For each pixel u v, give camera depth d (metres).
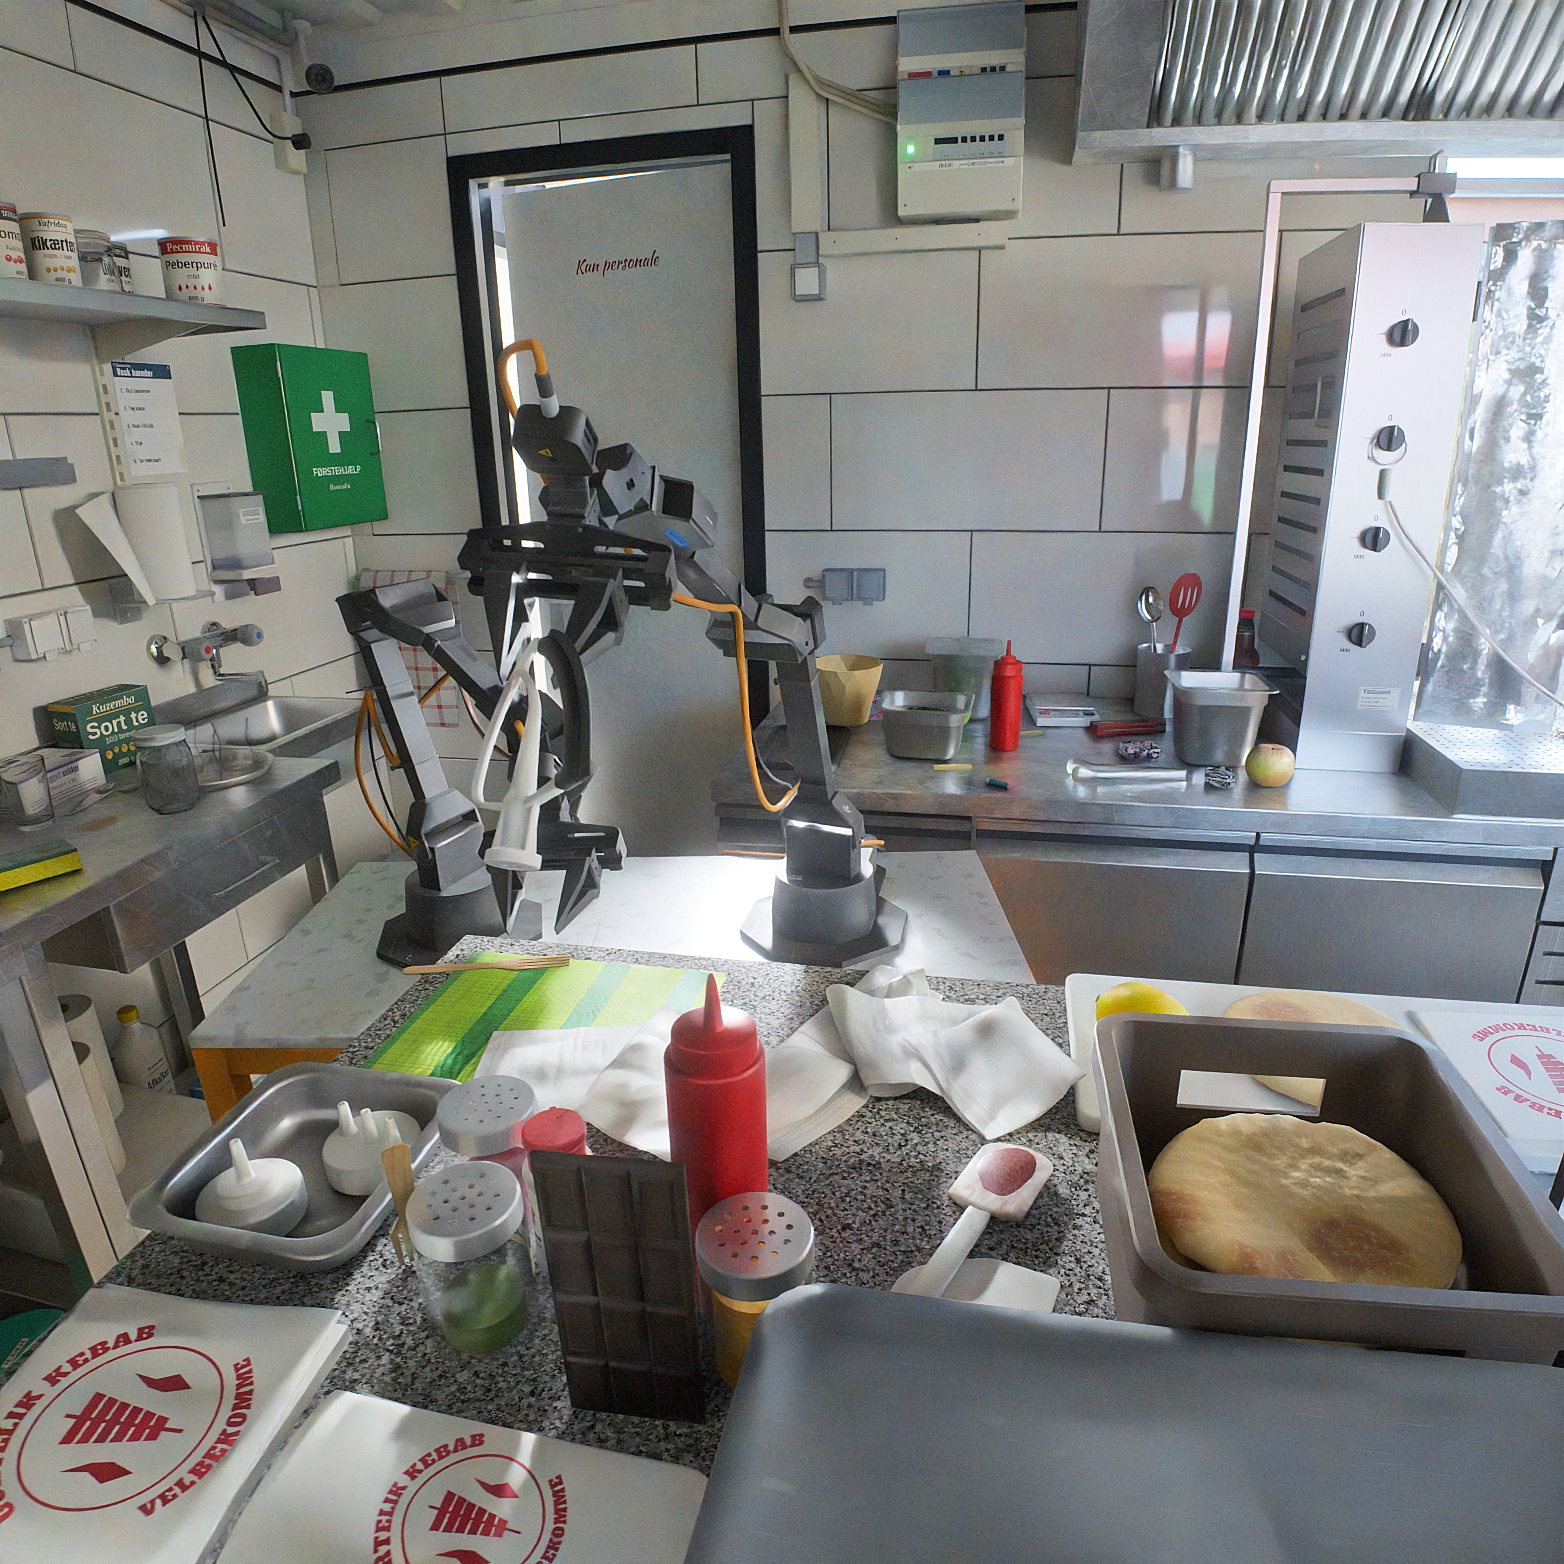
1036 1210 0.632
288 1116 0.715
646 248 2.244
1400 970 1.624
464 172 2.173
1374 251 1.474
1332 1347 0.405
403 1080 0.711
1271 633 1.937
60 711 1.652
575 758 0.574
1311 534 1.699
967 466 2.173
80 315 1.601
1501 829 1.504
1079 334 2.039
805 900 1.203
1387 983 1.636
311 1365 0.516
